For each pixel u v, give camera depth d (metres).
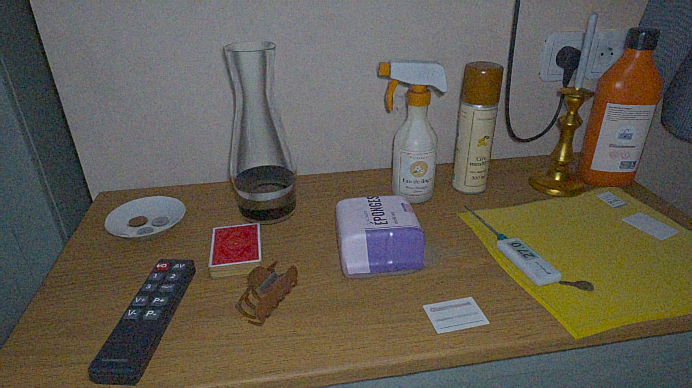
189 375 0.441
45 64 0.851
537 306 0.519
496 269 0.577
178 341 0.479
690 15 0.680
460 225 0.665
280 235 0.647
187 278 0.549
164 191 0.763
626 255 0.598
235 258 0.575
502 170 0.819
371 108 0.795
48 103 0.850
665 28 0.718
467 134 0.701
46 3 0.640
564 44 0.786
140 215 0.681
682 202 1.023
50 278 0.569
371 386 0.489
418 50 0.760
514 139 0.872
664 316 0.501
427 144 0.671
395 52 0.755
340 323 0.499
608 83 0.692
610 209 0.698
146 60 0.698
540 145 0.888
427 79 0.643
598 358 0.532
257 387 0.440
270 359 0.457
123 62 0.694
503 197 0.735
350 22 0.721
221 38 0.701
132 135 0.749
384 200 0.595
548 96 0.840
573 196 0.731
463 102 0.691
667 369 0.574
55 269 0.585
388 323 0.498
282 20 0.703
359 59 0.751
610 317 0.501
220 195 0.749
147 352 0.449
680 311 0.507
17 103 0.750
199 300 0.533
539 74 0.810
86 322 0.503
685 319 0.503
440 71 0.639
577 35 0.782
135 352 0.439
